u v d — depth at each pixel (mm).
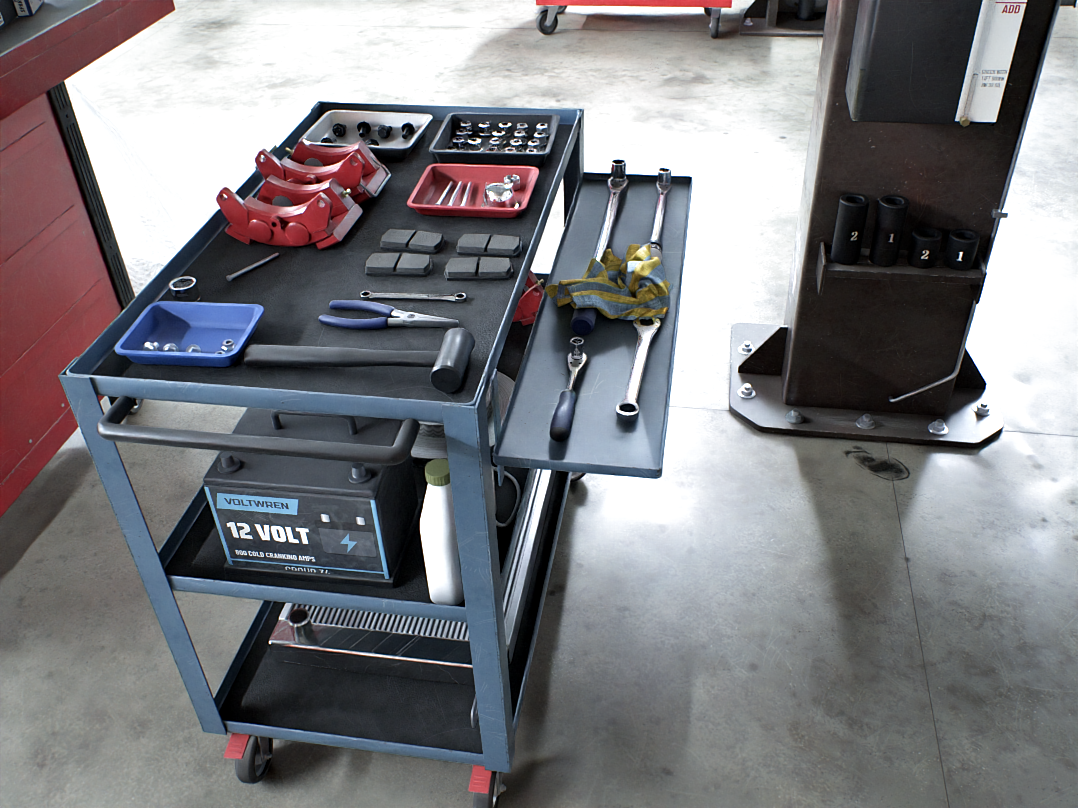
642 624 2081
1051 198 3583
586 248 1735
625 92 4587
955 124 1919
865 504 2347
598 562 2227
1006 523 2281
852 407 2599
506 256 1514
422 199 1670
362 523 1405
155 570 1463
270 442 1170
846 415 2587
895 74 1879
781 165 3888
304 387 1261
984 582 2142
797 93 4503
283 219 1524
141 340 1343
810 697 1923
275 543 1460
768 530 2289
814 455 2495
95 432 1304
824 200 2265
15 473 2166
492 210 1595
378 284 1463
